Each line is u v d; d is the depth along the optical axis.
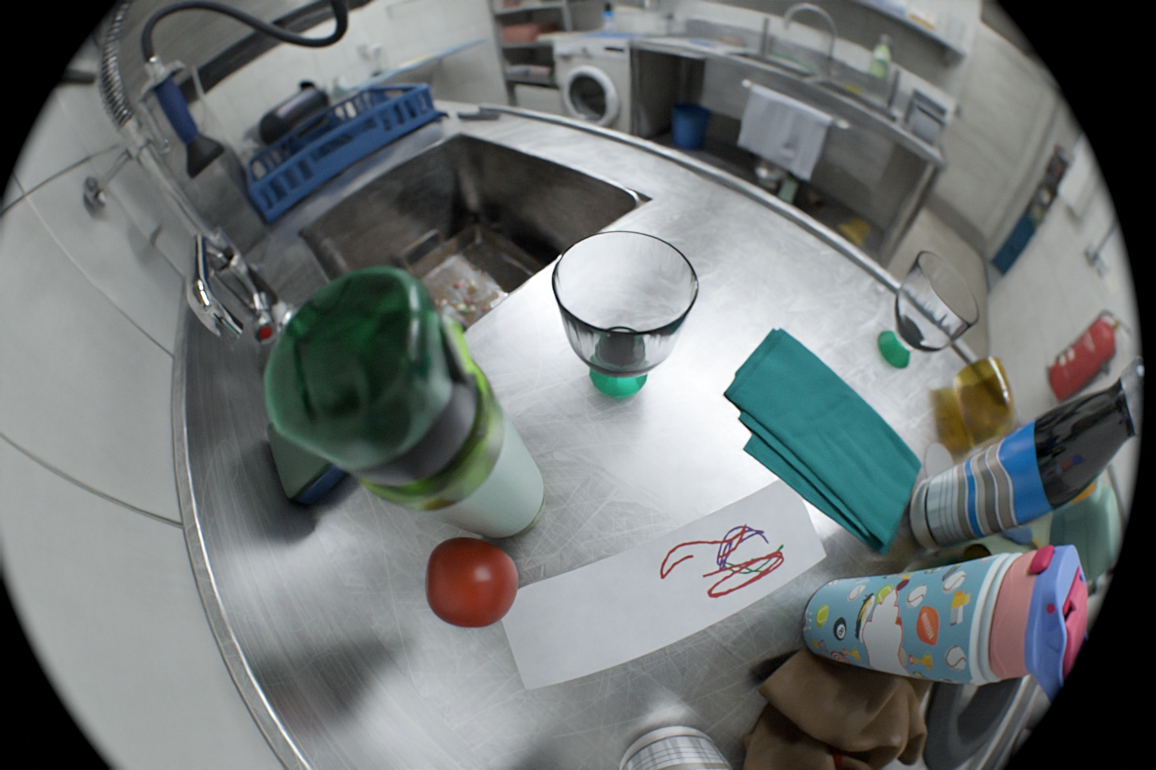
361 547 0.256
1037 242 0.606
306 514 0.268
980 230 1.380
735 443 0.266
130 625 0.052
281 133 0.879
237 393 0.278
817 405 0.262
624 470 0.268
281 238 0.534
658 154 0.485
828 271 0.345
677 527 0.242
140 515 0.102
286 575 0.182
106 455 0.091
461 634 0.219
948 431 0.230
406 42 1.590
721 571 0.221
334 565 0.248
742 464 0.258
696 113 1.661
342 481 0.286
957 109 0.534
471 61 2.021
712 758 0.113
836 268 0.346
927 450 0.227
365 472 0.098
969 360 0.253
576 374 0.312
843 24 0.698
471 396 0.121
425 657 0.210
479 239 0.813
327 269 0.587
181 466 0.150
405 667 0.206
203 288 0.152
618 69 1.468
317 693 0.120
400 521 0.265
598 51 1.433
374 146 0.666
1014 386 0.766
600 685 0.193
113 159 0.132
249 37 0.425
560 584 0.232
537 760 0.164
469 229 0.781
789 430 0.256
